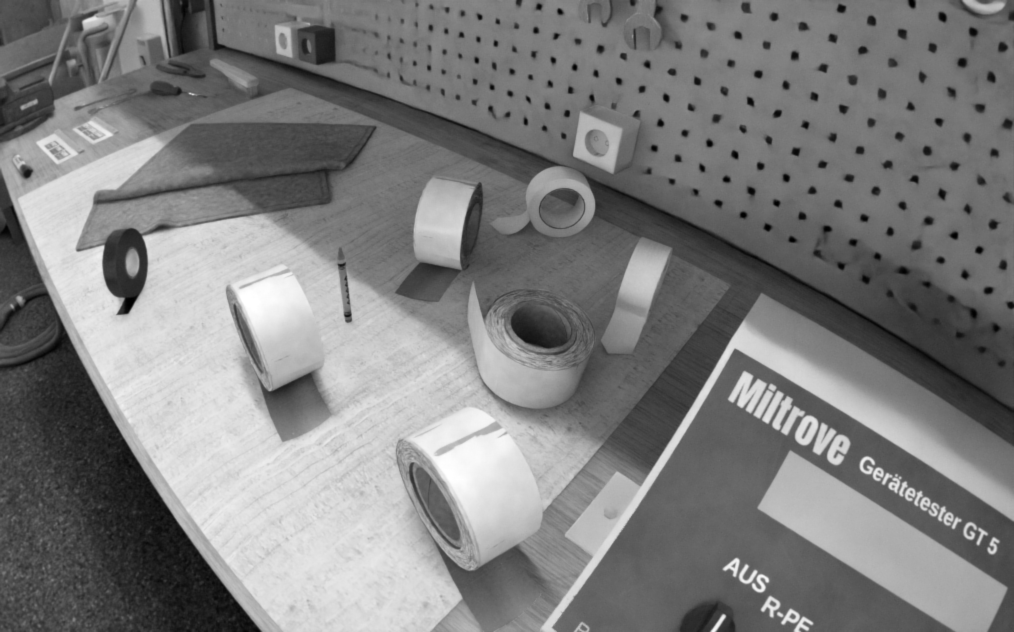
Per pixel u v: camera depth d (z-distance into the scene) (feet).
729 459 1.074
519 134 2.921
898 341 2.147
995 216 1.567
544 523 1.412
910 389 1.097
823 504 0.984
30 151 2.872
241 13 4.035
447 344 1.862
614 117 2.415
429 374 1.755
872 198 1.900
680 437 1.120
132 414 1.489
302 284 2.023
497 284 2.127
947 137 1.577
